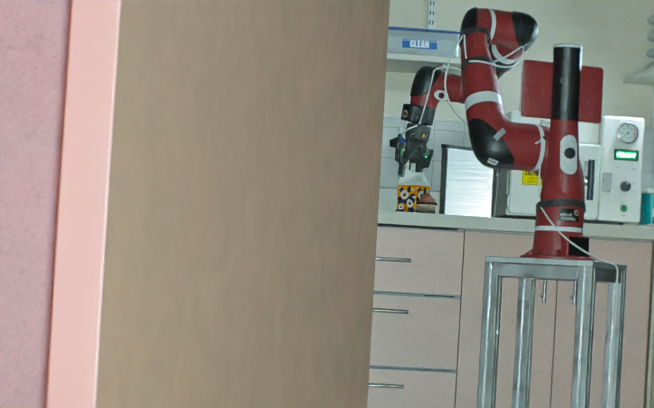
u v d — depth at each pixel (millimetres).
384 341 5701
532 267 5265
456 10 6371
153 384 1618
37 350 2309
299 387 2034
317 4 2038
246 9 1812
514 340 5743
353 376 2245
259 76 1859
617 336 5420
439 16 6364
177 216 1657
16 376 2305
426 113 5924
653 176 6412
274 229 1926
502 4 6389
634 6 6438
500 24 5582
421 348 5712
